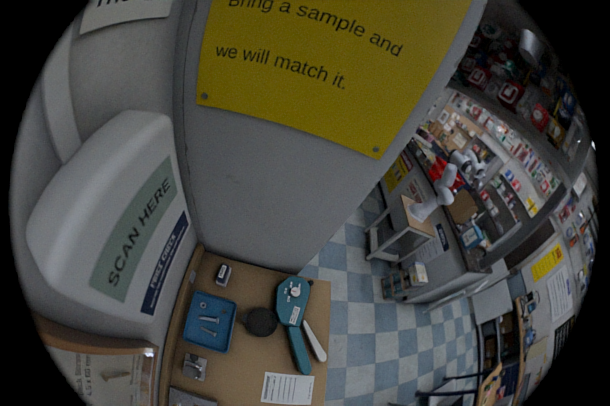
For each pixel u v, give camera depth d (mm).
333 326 1264
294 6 103
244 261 539
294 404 284
